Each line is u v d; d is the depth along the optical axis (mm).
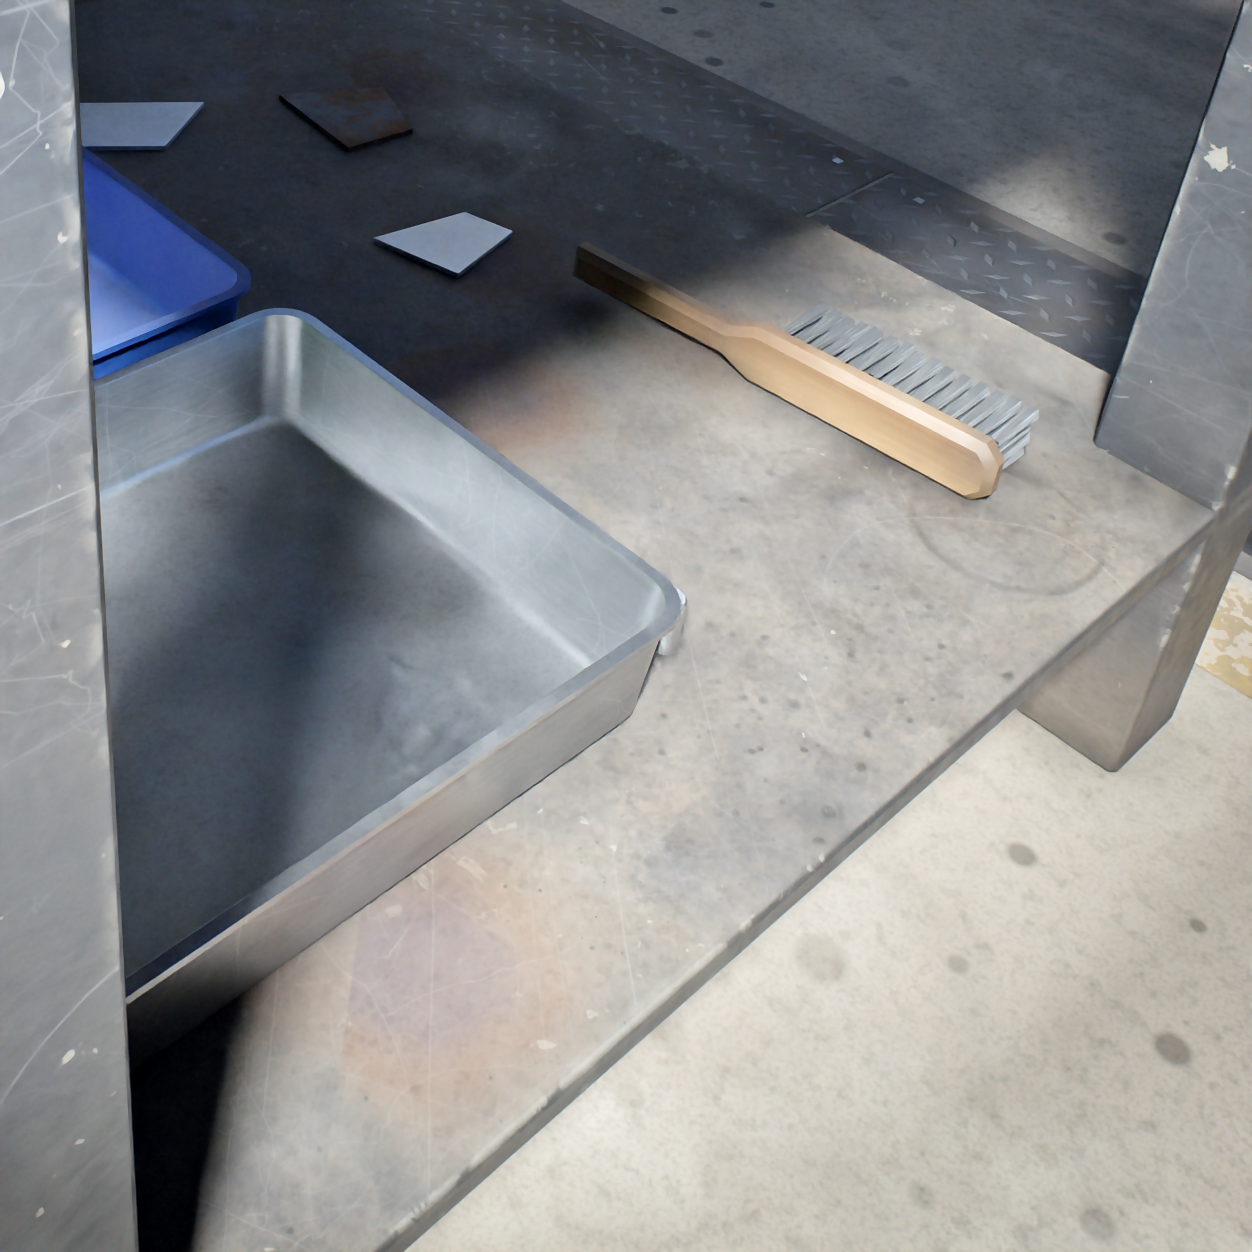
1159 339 938
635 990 670
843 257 1160
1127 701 1029
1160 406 950
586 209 1198
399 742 769
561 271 1125
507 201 1202
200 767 751
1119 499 950
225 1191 594
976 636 850
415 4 2030
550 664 816
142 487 912
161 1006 612
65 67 273
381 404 901
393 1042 645
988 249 1604
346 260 1123
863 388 965
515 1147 625
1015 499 945
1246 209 876
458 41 1430
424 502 892
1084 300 1534
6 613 319
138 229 1051
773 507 928
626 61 1923
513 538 842
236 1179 598
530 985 669
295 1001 658
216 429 944
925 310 1107
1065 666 1057
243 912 611
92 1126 419
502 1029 652
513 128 1298
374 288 1096
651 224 1184
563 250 1148
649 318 1082
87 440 313
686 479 945
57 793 352
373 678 802
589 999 665
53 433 307
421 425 878
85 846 367
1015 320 1500
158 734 766
